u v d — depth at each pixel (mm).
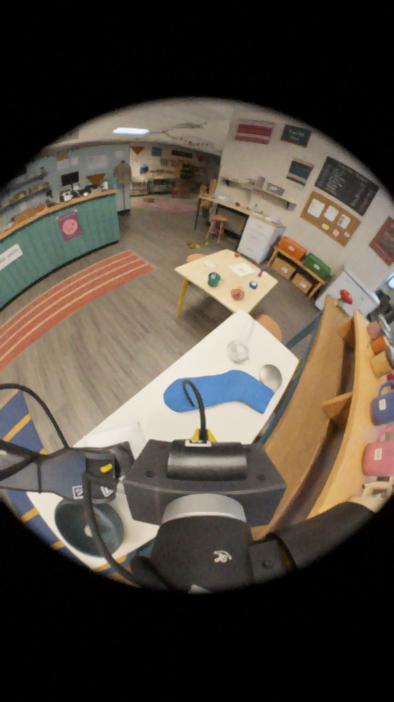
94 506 162
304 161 899
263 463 91
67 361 1035
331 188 963
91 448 179
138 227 2523
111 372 1073
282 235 2117
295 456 282
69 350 1085
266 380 423
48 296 1328
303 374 432
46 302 1281
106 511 167
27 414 722
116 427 313
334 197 1034
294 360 496
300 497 220
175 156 4264
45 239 1114
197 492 67
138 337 1262
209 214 2804
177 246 2186
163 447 114
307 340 1594
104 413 915
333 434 316
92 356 1104
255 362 465
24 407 738
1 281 887
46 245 1180
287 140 759
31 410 754
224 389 390
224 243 2543
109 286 1517
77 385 964
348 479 131
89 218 1389
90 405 918
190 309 1508
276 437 306
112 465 172
